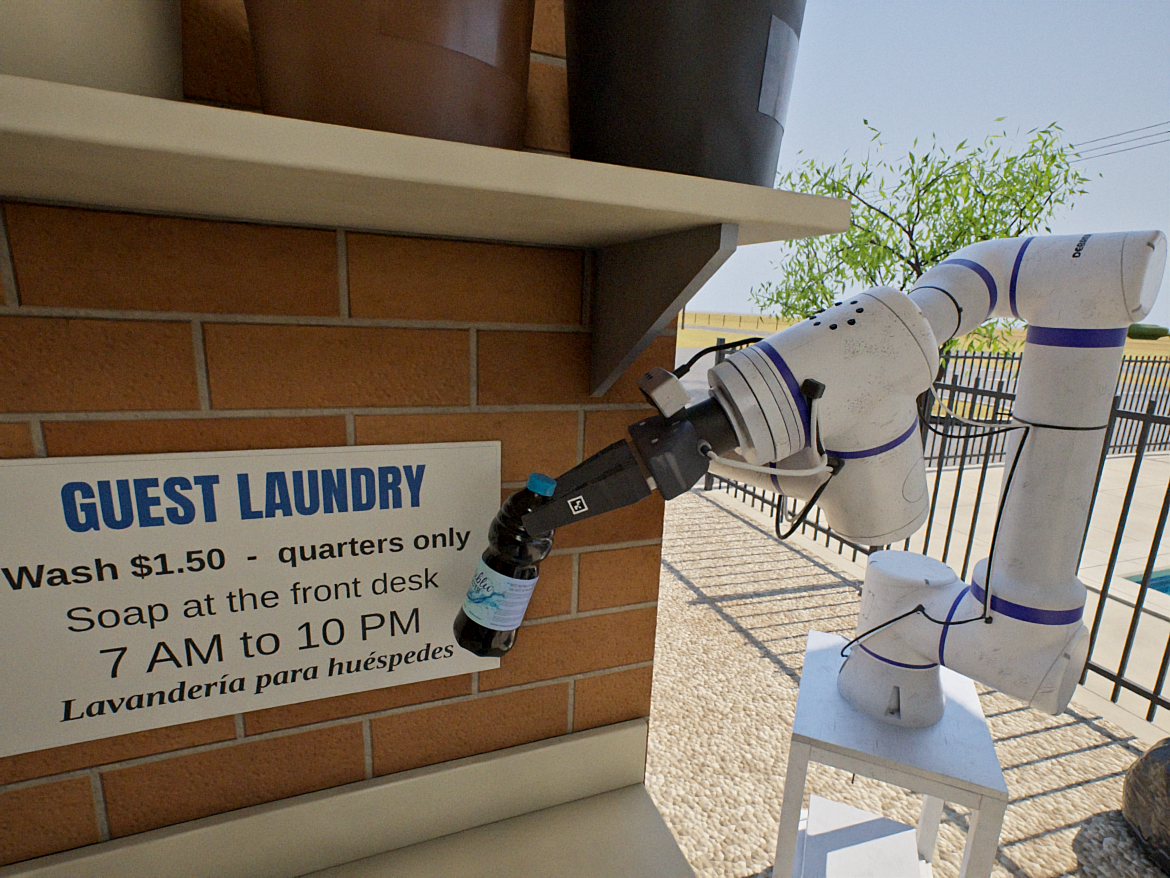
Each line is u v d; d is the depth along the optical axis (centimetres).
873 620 115.3
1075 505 89.9
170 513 48.2
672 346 61.9
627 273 50.1
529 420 58.1
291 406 50.1
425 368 53.4
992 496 532.9
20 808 49.6
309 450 51.0
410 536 55.9
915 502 55.8
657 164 38.0
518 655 63.5
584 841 63.7
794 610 308.0
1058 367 85.9
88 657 48.4
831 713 115.9
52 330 43.3
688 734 213.6
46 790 49.9
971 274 86.3
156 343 45.7
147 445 47.0
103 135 23.9
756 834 173.6
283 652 54.0
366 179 28.4
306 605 53.8
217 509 49.4
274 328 48.3
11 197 40.9
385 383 52.4
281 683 54.6
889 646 113.3
